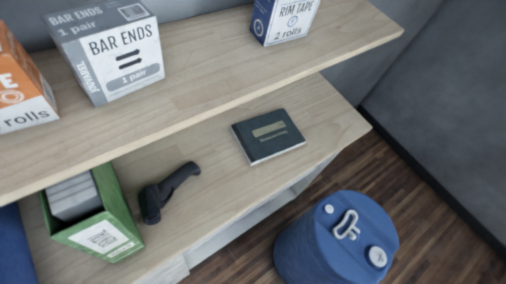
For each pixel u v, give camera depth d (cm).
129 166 72.4
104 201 37.1
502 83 138.7
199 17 56.1
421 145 189.5
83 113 38.9
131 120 39.7
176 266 83.5
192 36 52.4
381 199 183.1
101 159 36.6
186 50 49.9
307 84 102.8
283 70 51.7
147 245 62.8
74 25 31.8
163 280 91.6
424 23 153.9
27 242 58.8
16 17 38.8
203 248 138.3
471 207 178.5
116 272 58.8
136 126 39.3
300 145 86.1
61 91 40.3
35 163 33.8
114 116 39.5
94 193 38.2
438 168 186.1
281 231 158.9
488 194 166.4
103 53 34.1
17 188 31.9
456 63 151.4
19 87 31.2
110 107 40.3
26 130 36.0
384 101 199.9
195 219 67.9
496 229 171.4
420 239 172.0
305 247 103.7
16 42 31.9
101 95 38.7
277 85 50.6
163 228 65.4
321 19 64.2
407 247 167.5
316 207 105.3
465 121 159.8
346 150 200.9
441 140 176.3
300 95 98.8
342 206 107.2
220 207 70.8
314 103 97.9
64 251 59.3
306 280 115.6
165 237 64.4
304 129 90.4
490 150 155.5
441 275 161.7
